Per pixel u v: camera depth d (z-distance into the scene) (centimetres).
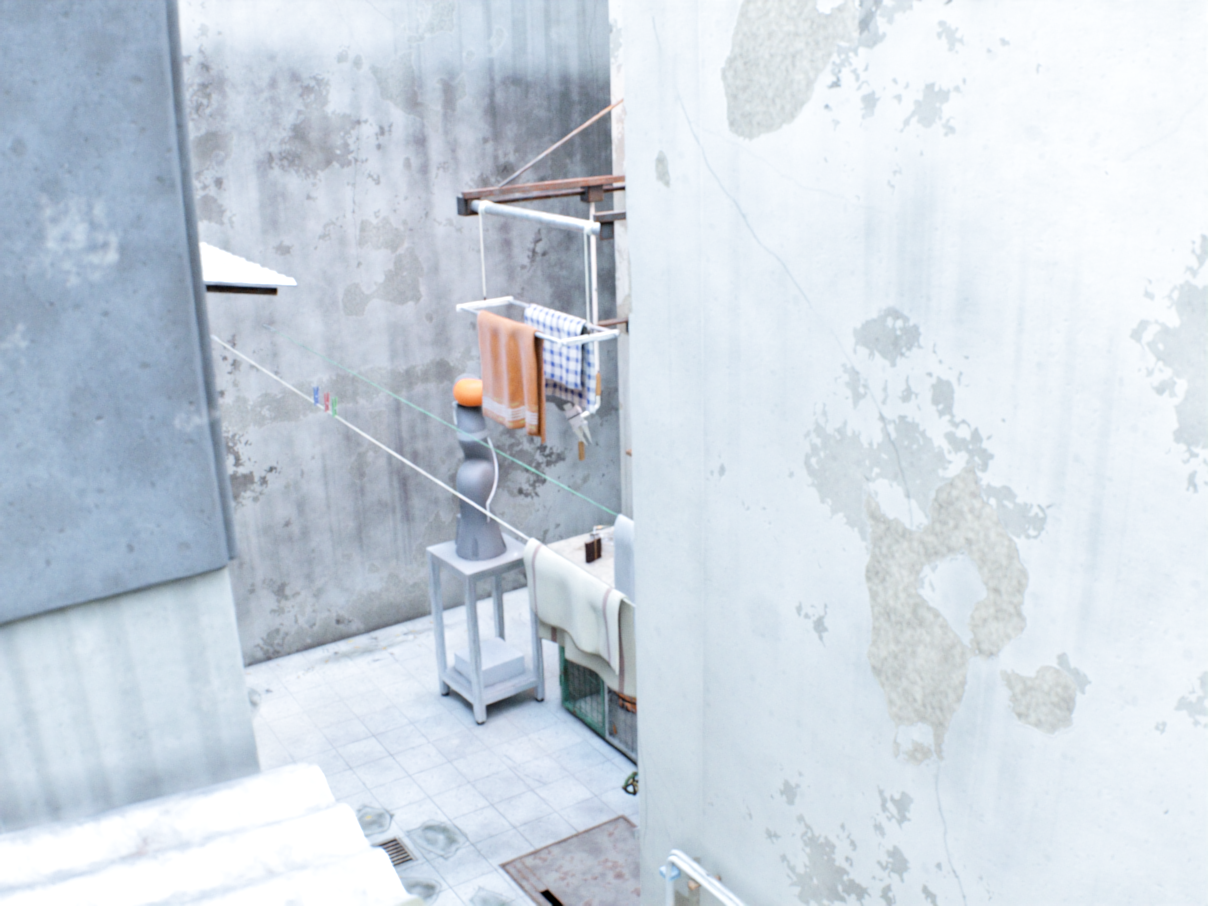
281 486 606.3
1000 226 165.9
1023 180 160.7
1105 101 146.5
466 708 579.2
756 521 229.0
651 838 290.1
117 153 89.4
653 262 239.9
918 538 193.1
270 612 621.0
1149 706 159.7
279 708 581.1
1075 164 152.8
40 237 87.8
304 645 637.2
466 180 617.8
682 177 226.0
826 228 196.3
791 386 212.3
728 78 208.6
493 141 620.1
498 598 594.4
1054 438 165.7
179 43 91.1
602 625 291.0
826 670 220.0
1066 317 159.7
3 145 84.3
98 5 85.3
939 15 166.1
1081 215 153.9
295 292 583.2
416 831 485.8
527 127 628.7
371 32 567.6
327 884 94.0
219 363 571.2
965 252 172.5
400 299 615.5
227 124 541.7
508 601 690.7
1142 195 145.2
